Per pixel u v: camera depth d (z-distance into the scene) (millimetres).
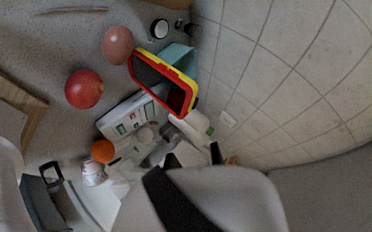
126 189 4487
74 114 245
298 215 223
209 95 582
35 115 147
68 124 242
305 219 185
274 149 485
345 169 155
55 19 105
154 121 602
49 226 364
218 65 408
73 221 943
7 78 72
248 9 206
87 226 937
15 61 79
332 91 167
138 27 243
